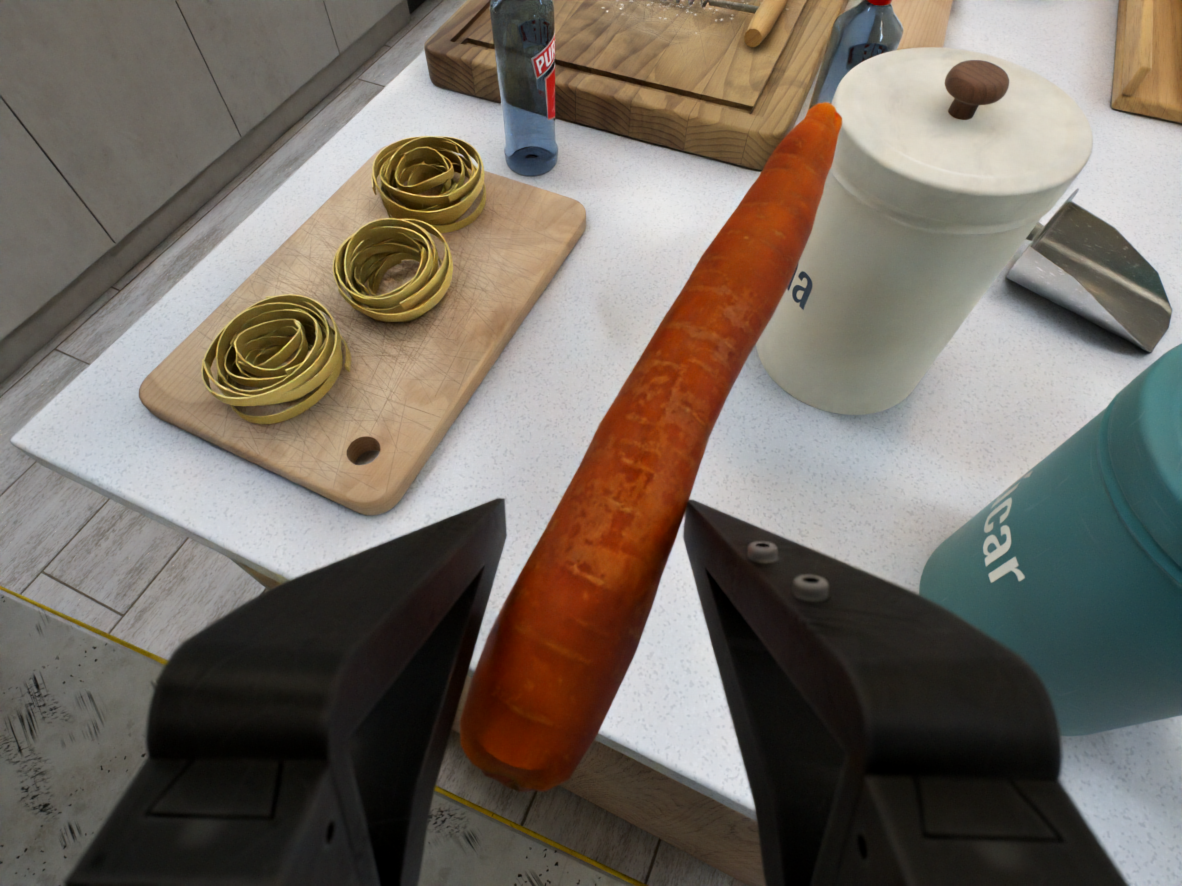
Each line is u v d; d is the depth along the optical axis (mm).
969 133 270
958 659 71
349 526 346
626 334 414
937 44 501
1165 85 531
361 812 78
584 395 390
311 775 68
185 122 1627
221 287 437
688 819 621
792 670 85
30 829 336
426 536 115
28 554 1293
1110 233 415
